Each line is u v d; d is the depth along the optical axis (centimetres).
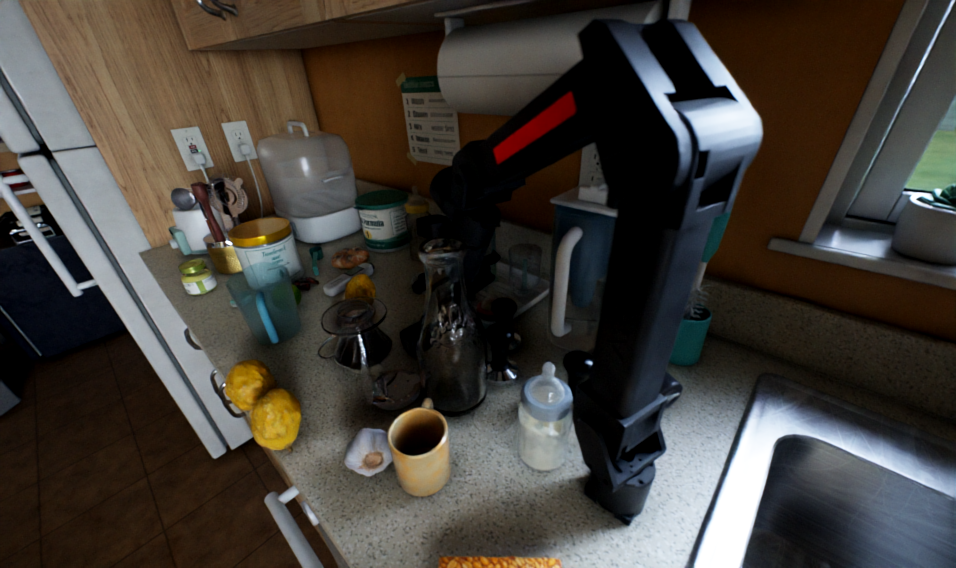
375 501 42.6
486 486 43.5
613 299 30.1
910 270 45.6
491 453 47.2
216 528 129.0
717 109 22.2
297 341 68.6
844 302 52.1
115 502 138.6
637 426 35.5
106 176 99.2
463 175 43.1
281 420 46.5
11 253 186.8
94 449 159.1
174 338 123.2
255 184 123.8
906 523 43.3
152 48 96.1
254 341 69.2
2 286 188.2
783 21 45.2
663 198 22.3
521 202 84.2
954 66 44.3
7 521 134.5
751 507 39.9
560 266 49.4
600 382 34.7
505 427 50.3
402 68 92.8
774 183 52.1
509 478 44.2
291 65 120.2
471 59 48.1
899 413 49.4
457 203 46.6
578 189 58.3
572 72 26.9
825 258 50.7
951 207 43.2
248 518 131.4
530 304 72.9
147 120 99.8
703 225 25.5
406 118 98.7
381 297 80.3
